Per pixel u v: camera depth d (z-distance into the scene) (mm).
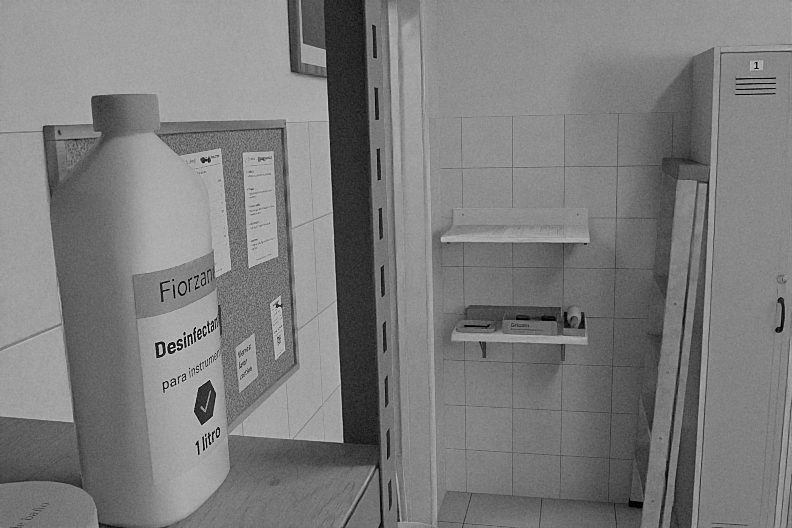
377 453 526
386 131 2721
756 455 2557
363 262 520
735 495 2599
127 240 397
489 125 2990
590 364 3079
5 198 707
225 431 487
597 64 2857
